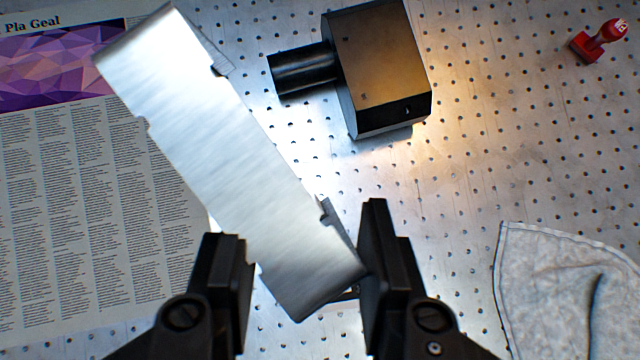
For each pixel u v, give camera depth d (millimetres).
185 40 105
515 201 547
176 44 105
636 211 552
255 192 112
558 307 528
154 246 521
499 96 565
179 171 109
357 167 544
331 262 116
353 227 534
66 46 548
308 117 550
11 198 521
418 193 543
